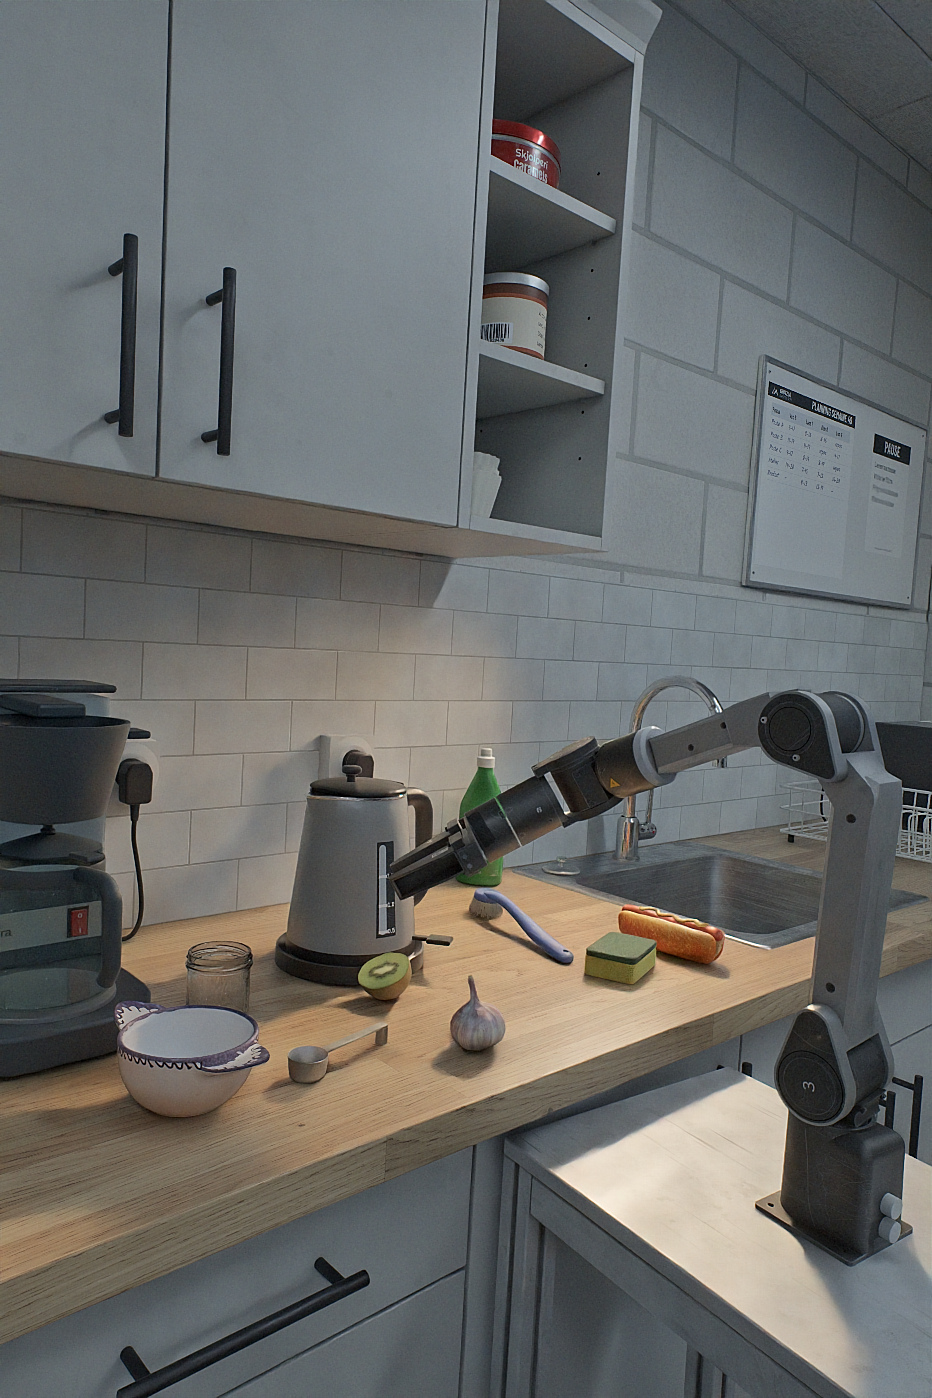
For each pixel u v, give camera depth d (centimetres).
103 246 85.4
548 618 173.9
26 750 84.1
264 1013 101.0
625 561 188.2
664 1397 115.6
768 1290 71.3
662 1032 102.3
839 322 233.2
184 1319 71.7
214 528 130.4
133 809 119.6
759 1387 67.6
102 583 120.2
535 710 173.7
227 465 94.9
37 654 115.8
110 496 105.5
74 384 84.8
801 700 77.7
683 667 202.3
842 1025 77.5
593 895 155.7
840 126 225.5
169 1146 74.5
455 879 162.1
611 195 131.5
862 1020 78.7
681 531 199.3
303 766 142.0
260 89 94.0
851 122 228.6
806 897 181.4
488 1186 92.3
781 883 185.4
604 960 117.3
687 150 189.6
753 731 82.7
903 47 205.0
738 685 216.7
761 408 211.8
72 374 84.6
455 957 122.2
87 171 84.1
